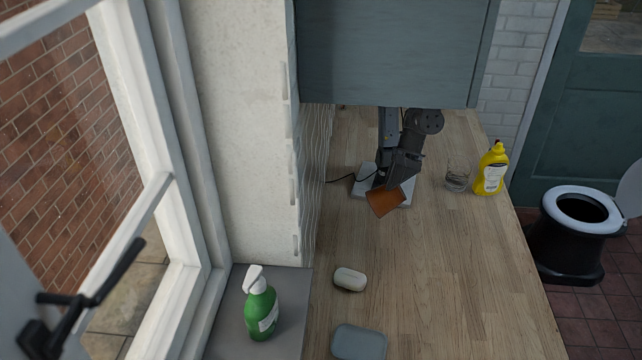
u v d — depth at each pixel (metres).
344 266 1.163
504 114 2.296
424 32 0.673
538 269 2.211
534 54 2.072
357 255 1.194
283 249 0.894
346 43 0.697
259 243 0.889
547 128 2.322
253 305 0.734
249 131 0.715
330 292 1.095
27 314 0.335
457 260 1.177
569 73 2.115
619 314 2.062
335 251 1.206
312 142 0.984
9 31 0.339
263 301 0.737
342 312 1.047
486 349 0.966
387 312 1.047
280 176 0.770
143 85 0.572
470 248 1.212
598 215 2.224
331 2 0.658
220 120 0.707
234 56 0.633
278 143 0.725
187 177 0.716
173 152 0.656
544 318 1.028
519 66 2.117
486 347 0.970
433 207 1.350
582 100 2.203
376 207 1.047
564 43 2.024
